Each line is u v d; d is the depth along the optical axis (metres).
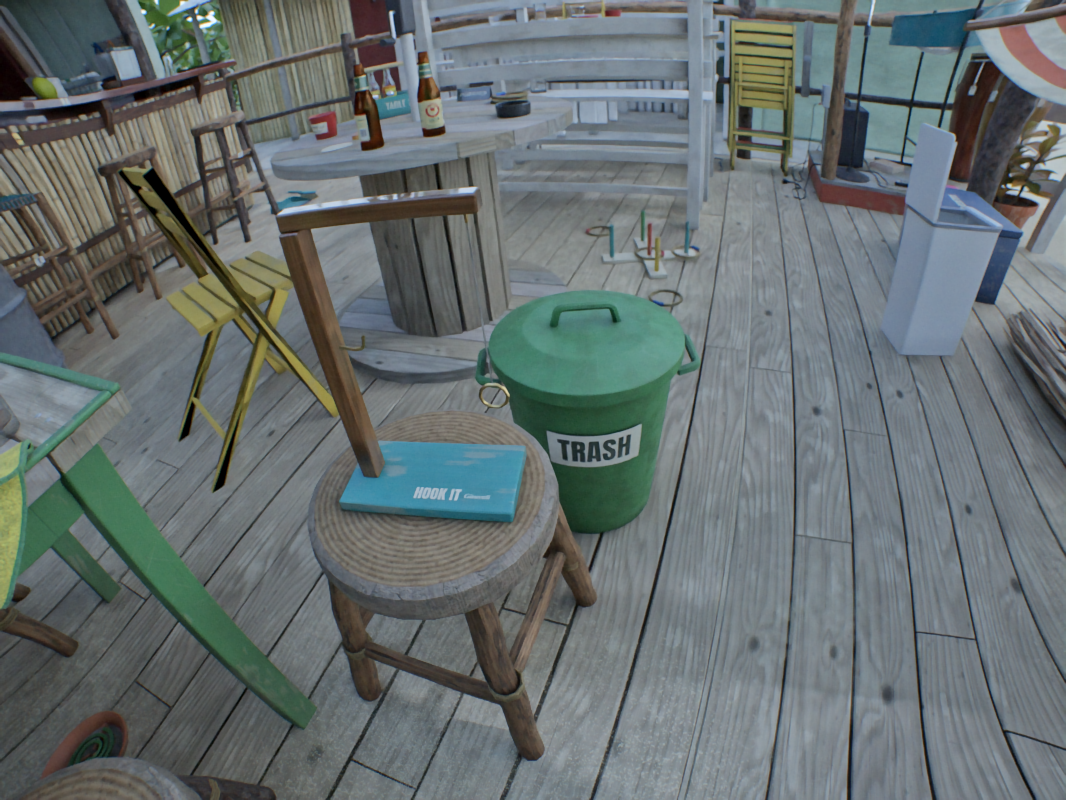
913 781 0.686
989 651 0.823
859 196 2.675
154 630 1.043
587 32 2.110
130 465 1.520
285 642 1.029
